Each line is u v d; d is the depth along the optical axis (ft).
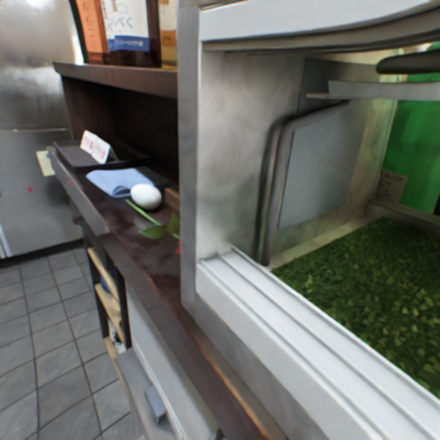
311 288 0.861
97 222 1.694
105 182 1.941
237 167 0.805
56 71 2.617
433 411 0.528
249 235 0.962
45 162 5.442
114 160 2.518
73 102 2.809
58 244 6.842
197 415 1.596
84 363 4.162
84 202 1.887
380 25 0.341
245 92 0.721
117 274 2.392
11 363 4.172
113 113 3.068
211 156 0.734
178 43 0.659
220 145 0.738
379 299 0.836
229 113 0.716
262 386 0.708
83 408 3.647
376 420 0.483
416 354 0.679
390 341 0.708
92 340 4.502
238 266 0.853
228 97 0.696
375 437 0.478
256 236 0.988
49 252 6.537
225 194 0.817
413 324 0.748
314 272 0.939
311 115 0.833
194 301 0.927
